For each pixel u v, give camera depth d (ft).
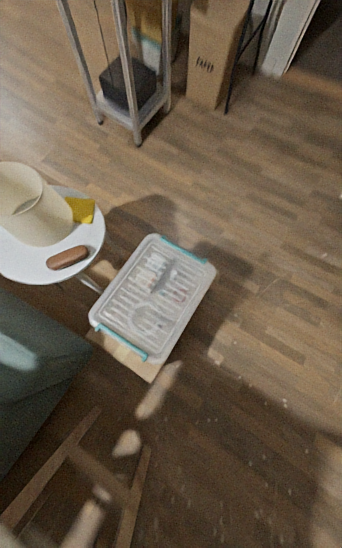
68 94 5.587
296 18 5.266
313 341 3.915
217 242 4.482
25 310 2.888
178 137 5.342
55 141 5.144
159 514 3.141
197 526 3.125
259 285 4.213
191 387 3.604
